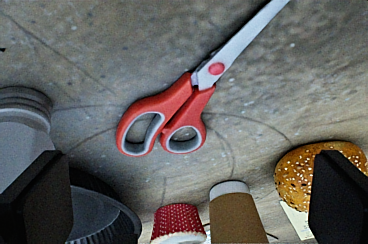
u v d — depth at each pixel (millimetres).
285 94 285
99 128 291
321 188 123
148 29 215
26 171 109
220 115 298
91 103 265
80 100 260
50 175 113
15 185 101
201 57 239
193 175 381
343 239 106
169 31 218
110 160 334
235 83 266
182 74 251
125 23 209
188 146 317
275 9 205
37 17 199
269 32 229
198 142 308
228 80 262
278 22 223
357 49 252
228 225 367
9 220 93
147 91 261
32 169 111
